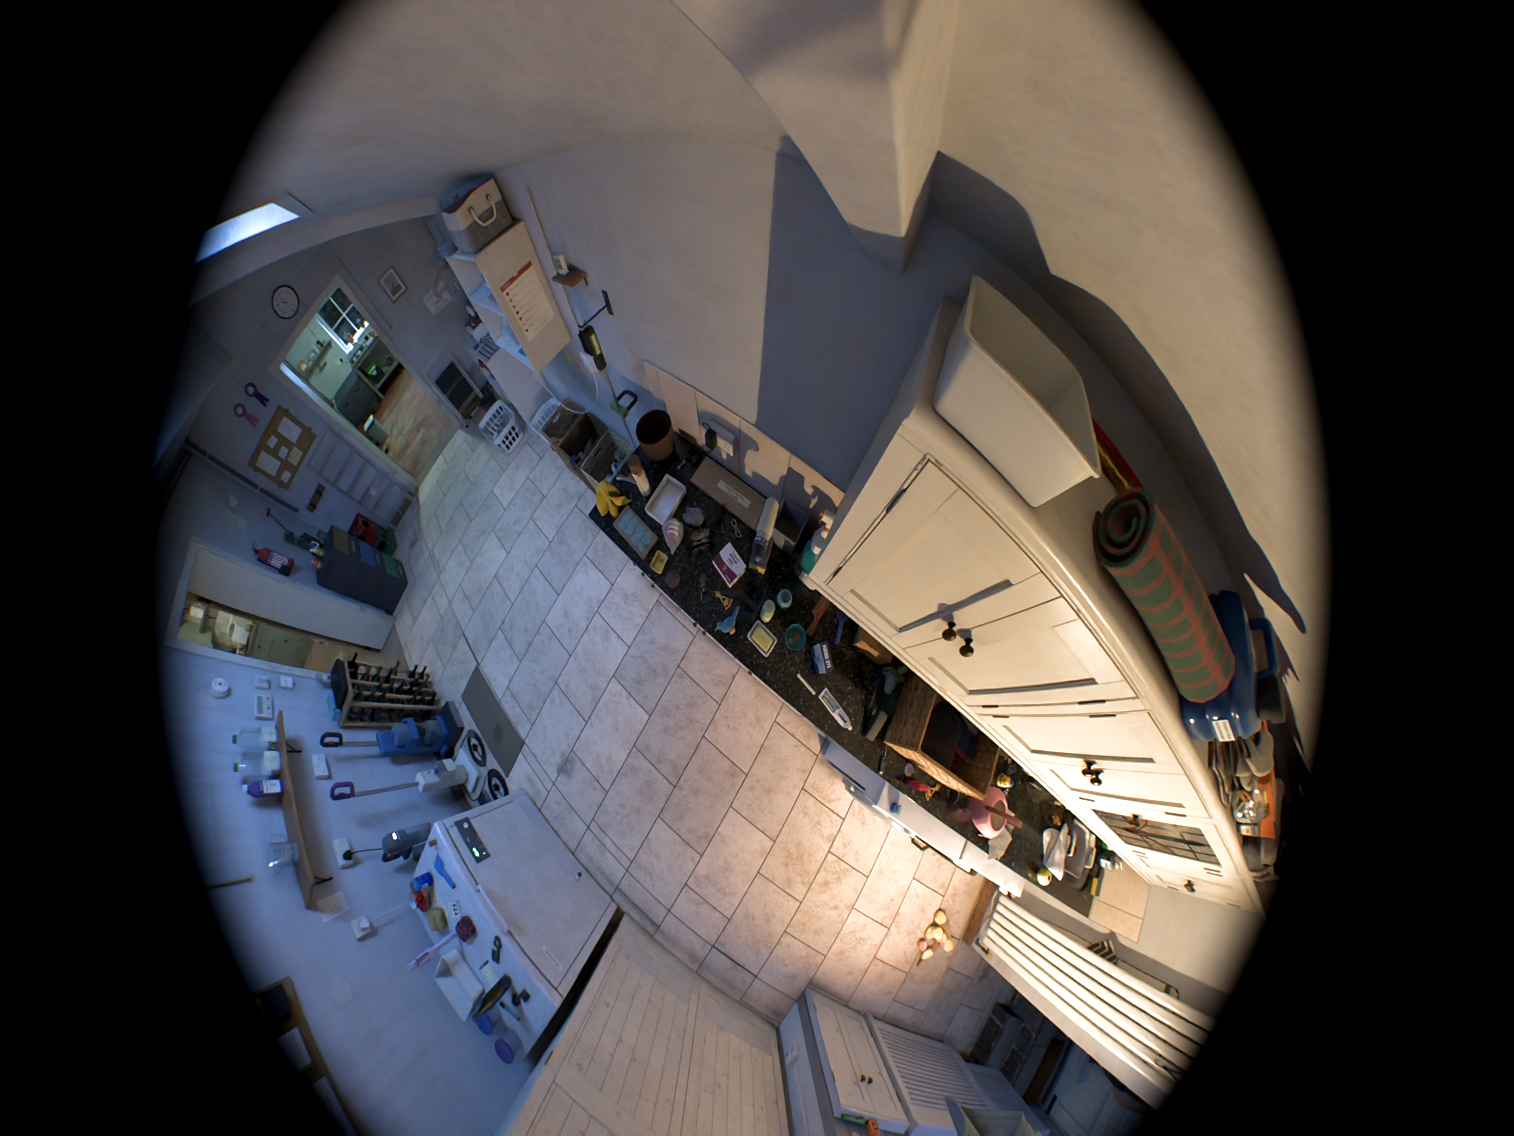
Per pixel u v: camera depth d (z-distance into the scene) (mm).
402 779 1144
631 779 1735
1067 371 227
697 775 1763
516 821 1349
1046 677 410
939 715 867
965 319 207
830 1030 985
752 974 1334
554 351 1362
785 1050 1004
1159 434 196
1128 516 198
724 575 1186
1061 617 305
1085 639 284
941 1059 833
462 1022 495
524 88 184
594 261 856
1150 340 113
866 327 541
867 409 694
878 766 1001
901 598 627
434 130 204
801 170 376
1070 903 680
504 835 1193
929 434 288
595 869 1524
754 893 1525
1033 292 273
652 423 1360
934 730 862
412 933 602
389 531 2175
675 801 1706
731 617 1145
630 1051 677
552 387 2358
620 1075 560
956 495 343
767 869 1577
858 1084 670
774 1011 1232
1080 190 81
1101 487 274
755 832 1655
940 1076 701
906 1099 575
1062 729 450
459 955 647
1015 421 209
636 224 654
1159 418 174
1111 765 349
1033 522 249
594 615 2069
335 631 1293
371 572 1632
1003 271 290
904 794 963
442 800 1357
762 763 1795
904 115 72
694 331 878
